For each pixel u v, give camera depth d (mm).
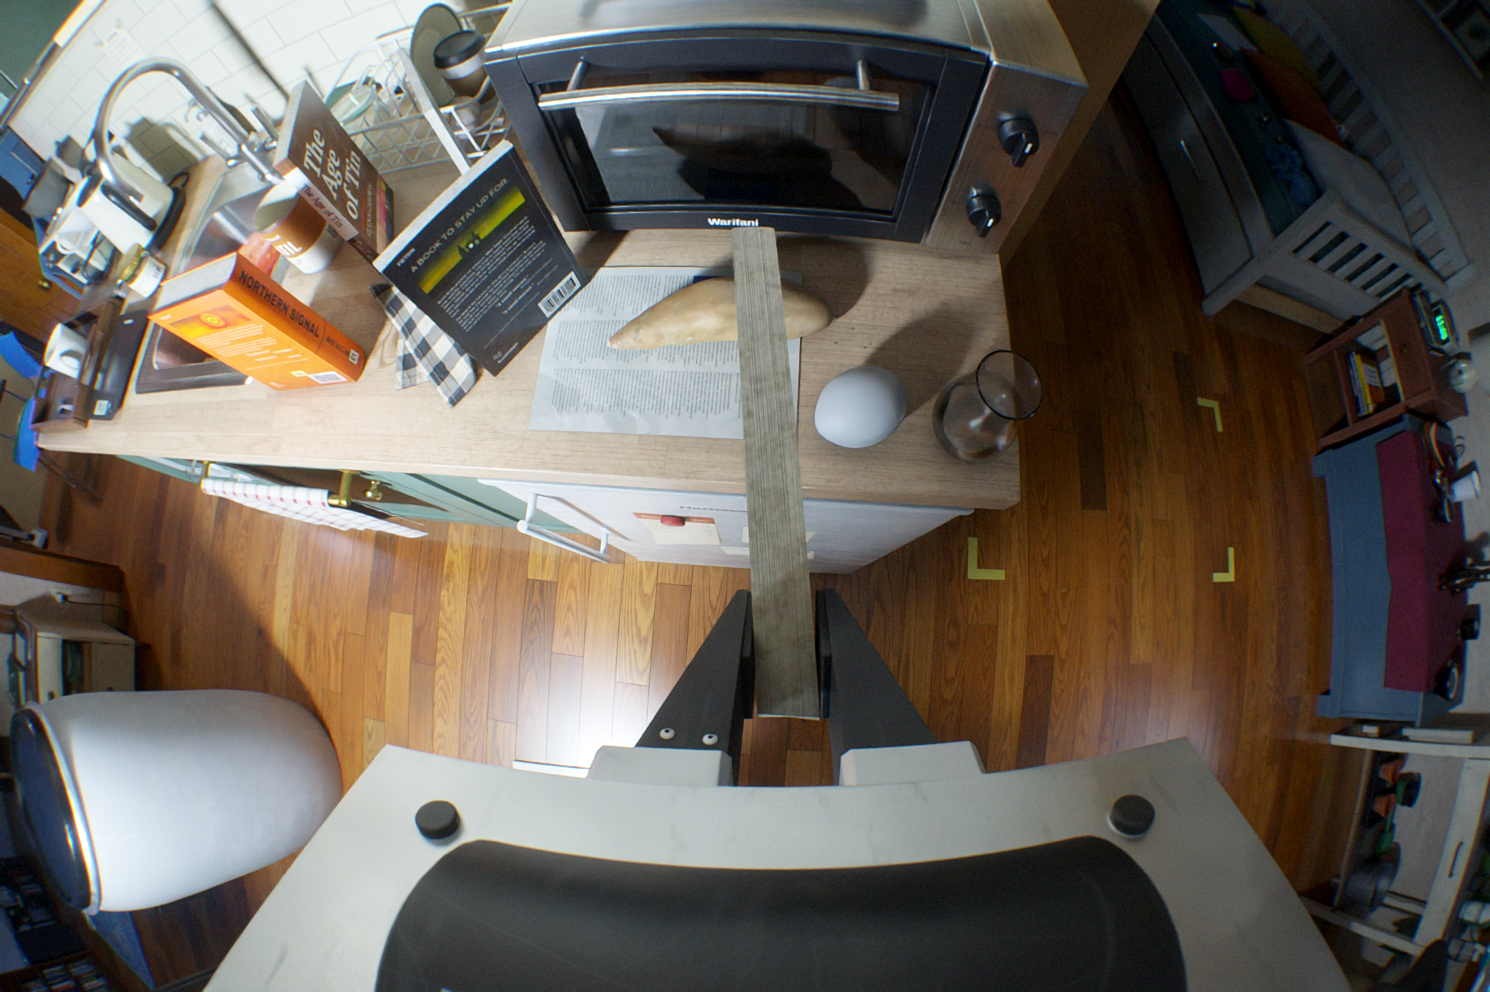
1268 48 1081
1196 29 1169
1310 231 924
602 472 498
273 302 380
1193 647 1270
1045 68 286
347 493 737
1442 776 668
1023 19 300
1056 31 297
